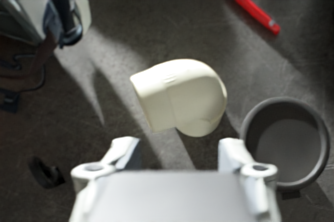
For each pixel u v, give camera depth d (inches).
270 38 17.11
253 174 5.49
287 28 17.29
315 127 14.20
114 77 15.69
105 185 2.61
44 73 12.69
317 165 14.14
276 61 17.14
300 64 17.36
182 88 12.44
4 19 14.27
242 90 16.78
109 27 15.73
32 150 14.99
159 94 12.29
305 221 17.19
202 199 2.45
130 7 15.92
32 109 15.04
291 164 13.95
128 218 2.15
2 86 14.87
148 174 2.83
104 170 5.28
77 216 4.36
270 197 5.17
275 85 17.09
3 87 14.88
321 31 17.61
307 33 17.47
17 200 14.83
